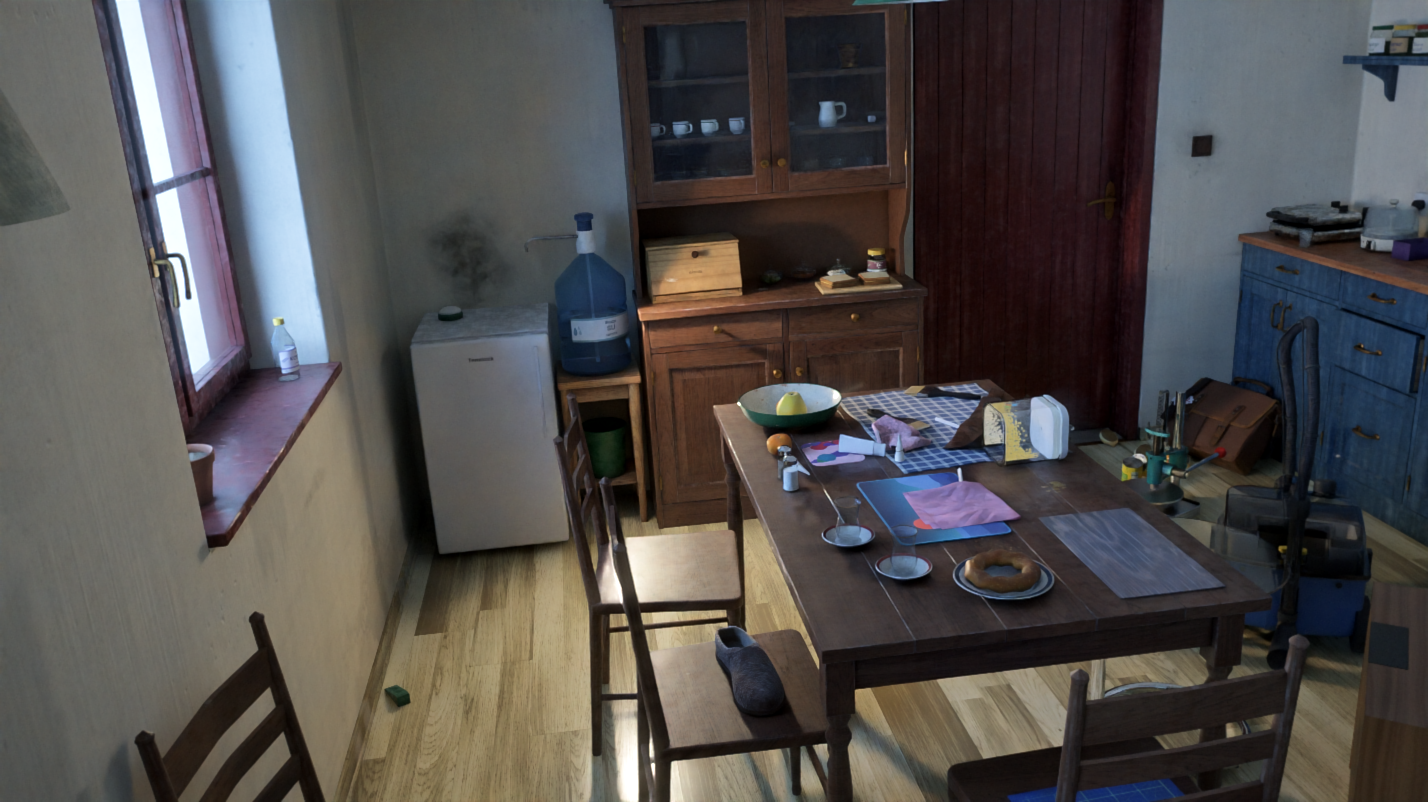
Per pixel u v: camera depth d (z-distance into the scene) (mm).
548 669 3426
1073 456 2807
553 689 3318
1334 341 4158
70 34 1696
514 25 4142
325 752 2763
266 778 2292
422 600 3908
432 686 3374
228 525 2116
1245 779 2749
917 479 2715
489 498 4114
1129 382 4887
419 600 3909
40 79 1584
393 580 3859
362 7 4061
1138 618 2064
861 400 3322
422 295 4390
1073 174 4738
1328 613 3195
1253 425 4466
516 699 3279
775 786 2831
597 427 4521
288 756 2457
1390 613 2486
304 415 2746
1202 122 4578
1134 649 2138
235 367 2973
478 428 4032
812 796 2786
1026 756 2163
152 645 1784
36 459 1467
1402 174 4458
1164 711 1669
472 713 3223
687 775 2894
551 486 4131
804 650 2580
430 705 3276
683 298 4220
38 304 1513
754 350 4189
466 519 4127
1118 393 4997
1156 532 2365
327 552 2972
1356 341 4040
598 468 4411
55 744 1450
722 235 4352
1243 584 2139
